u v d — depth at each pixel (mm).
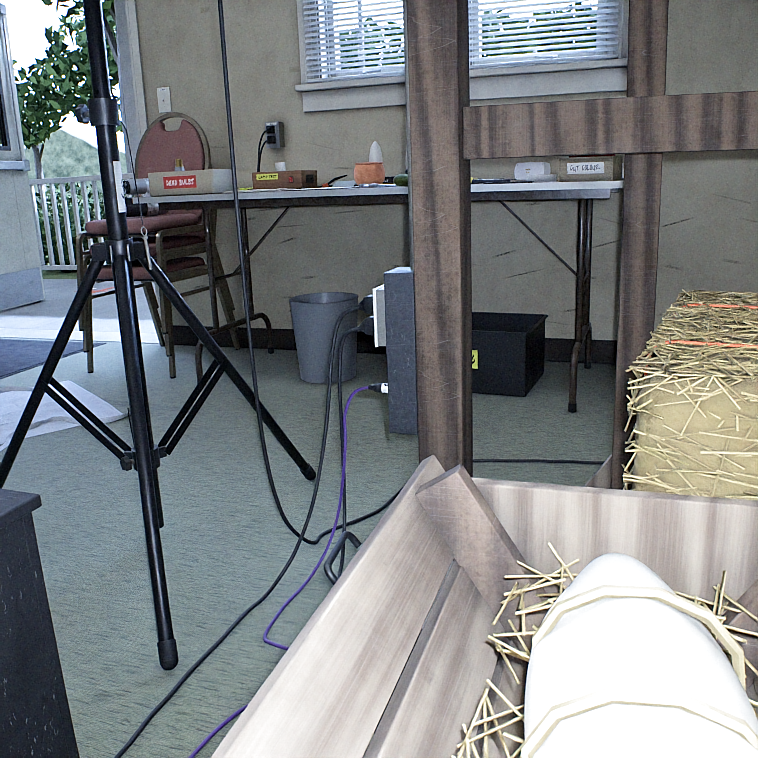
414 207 1361
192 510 1895
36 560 969
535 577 680
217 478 2096
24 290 5415
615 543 662
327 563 1084
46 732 997
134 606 1466
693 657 391
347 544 1689
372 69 3120
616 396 1545
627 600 442
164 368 3383
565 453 2177
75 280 6858
